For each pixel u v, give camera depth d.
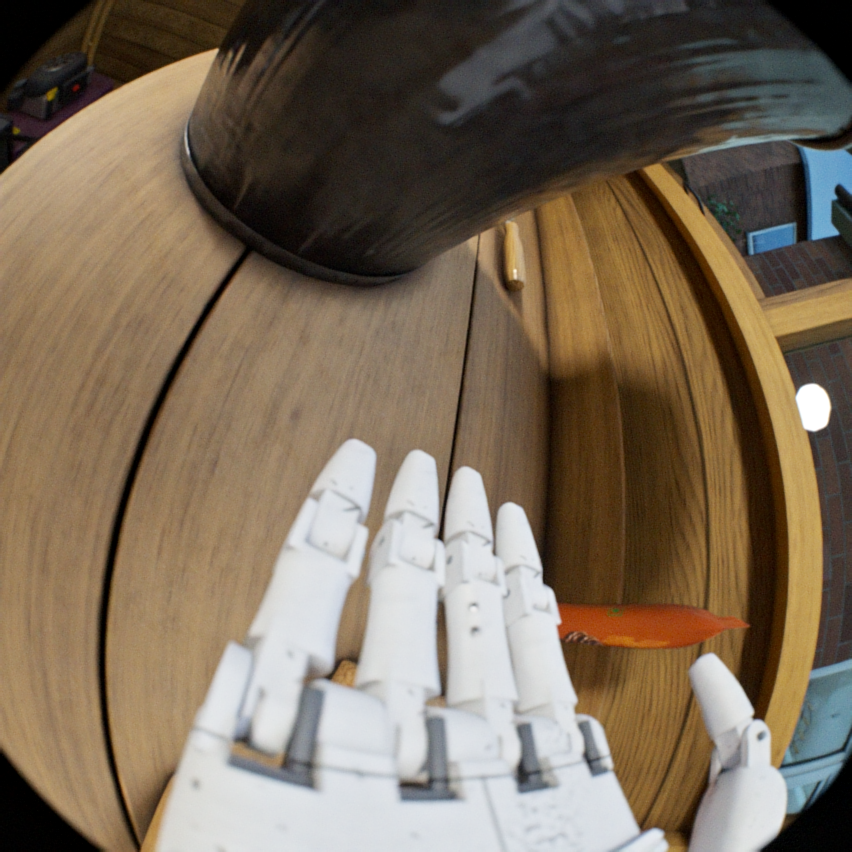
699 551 0.254
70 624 0.059
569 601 0.291
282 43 0.056
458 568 0.076
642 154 0.097
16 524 0.052
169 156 0.114
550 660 0.062
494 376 0.321
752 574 0.198
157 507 0.107
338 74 0.069
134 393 0.106
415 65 0.065
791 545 0.148
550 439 0.393
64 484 0.075
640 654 0.247
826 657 0.289
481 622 0.063
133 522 0.097
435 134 0.093
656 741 0.174
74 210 0.074
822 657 0.304
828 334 0.179
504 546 0.098
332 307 0.195
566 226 0.524
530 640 0.067
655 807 0.113
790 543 0.149
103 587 0.080
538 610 0.080
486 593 0.071
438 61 0.063
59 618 0.056
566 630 0.156
